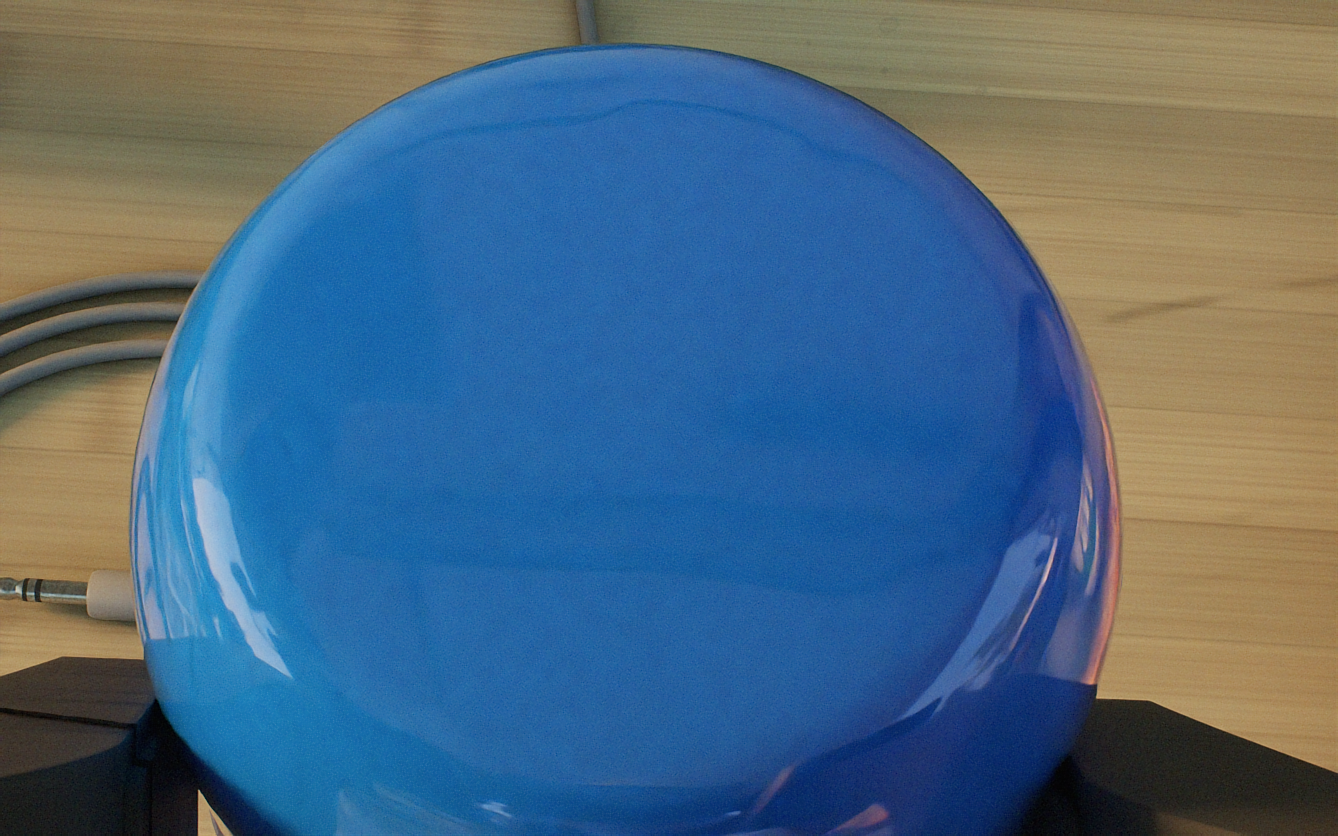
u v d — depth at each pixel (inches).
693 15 15.45
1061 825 5.42
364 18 15.34
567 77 5.67
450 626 4.97
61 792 5.10
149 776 5.42
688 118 5.61
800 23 15.45
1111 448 5.58
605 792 4.85
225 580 5.08
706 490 5.12
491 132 5.57
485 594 5.00
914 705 4.98
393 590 5.01
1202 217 14.86
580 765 4.86
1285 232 14.83
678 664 4.95
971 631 5.05
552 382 5.23
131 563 5.58
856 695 4.95
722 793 4.87
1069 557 5.24
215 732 5.22
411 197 5.47
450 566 5.03
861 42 15.40
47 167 14.72
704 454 5.16
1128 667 13.41
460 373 5.24
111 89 15.01
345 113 14.99
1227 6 15.64
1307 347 14.44
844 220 5.48
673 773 4.86
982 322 5.38
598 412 5.19
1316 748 13.22
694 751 4.88
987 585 5.09
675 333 5.29
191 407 5.28
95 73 15.06
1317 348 14.44
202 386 5.29
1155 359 14.36
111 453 13.81
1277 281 14.65
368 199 5.47
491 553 5.04
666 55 5.74
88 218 14.56
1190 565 13.72
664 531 5.07
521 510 5.09
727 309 5.33
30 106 14.93
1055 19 15.54
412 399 5.21
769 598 5.02
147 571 5.38
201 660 5.18
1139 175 14.99
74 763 5.11
